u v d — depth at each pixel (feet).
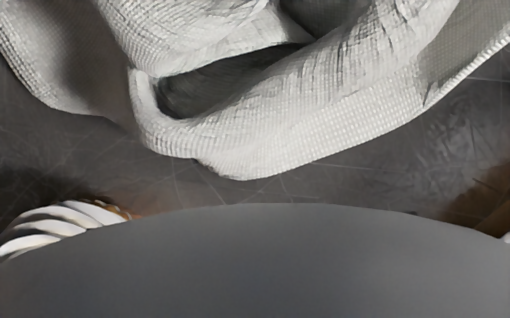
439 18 0.790
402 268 0.176
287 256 0.178
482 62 0.867
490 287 0.176
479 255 0.192
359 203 0.981
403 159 0.970
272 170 0.978
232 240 0.186
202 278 0.170
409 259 0.181
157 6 0.777
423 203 0.971
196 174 1.007
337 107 0.959
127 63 0.869
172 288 0.167
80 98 0.993
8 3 1.000
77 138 1.024
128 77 0.861
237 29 0.794
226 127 0.830
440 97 0.913
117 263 0.182
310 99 0.828
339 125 0.962
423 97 0.923
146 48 0.778
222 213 0.206
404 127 0.966
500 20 0.853
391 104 0.945
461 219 0.966
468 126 0.956
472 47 0.878
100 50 0.961
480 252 0.195
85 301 0.169
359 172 0.978
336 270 0.172
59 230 0.888
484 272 0.183
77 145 1.025
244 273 0.170
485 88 0.950
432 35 0.810
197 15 0.784
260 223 0.196
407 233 0.197
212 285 0.167
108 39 0.941
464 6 0.902
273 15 0.876
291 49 0.886
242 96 0.841
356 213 0.208
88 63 0.981
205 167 0.992
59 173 1.031
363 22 0.782
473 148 0.957
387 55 0.796
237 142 0.839
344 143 0.964
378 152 0.973
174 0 0.790
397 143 0.969
